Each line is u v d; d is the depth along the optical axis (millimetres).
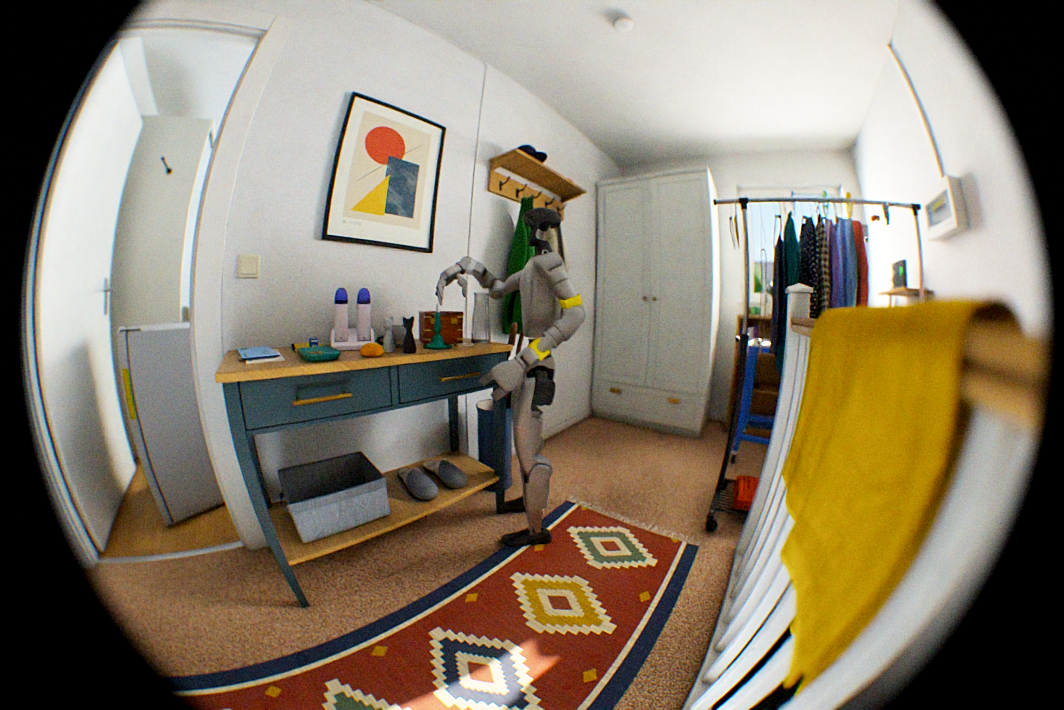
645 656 491
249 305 733
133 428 436
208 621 255
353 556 815
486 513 1226
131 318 726
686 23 924
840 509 179
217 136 533
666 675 414
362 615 569
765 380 2092
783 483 580
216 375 427
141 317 788
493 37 1178
